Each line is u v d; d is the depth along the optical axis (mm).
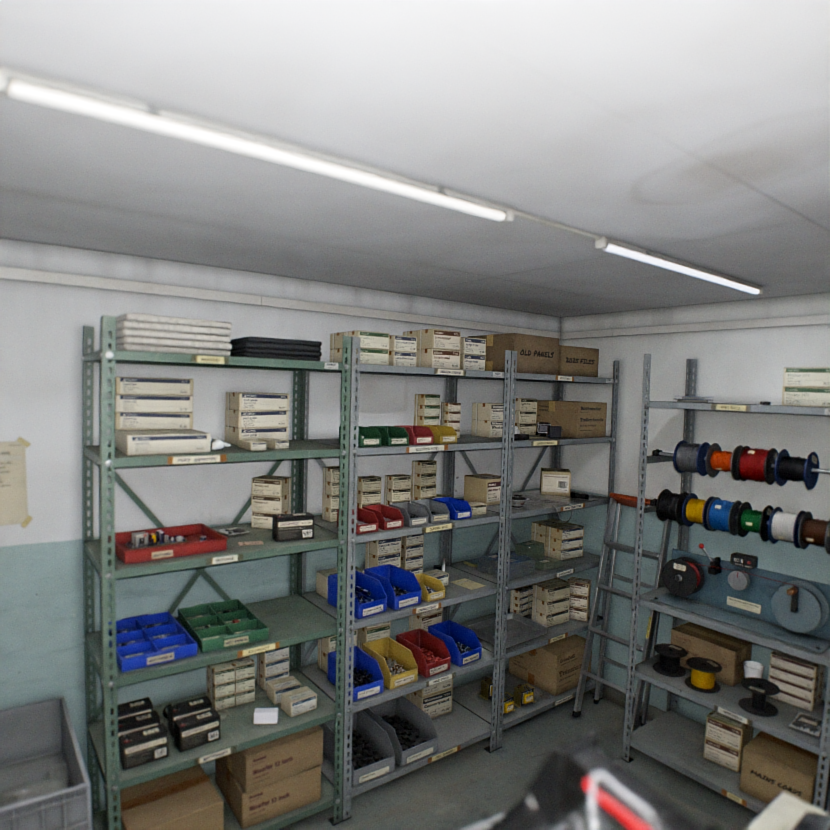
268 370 2610
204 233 1899
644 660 2955
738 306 2881
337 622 2359
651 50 810
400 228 1791
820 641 2316
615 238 1822
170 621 2311
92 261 2167
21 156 1250
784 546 2710
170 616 2310
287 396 2470
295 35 803
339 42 819
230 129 1101
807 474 2299
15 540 2060
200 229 1850
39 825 1600
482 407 3156
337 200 1535
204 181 1407
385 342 2517
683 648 2867
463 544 3362
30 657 2101
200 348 2041
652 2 706
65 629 2169
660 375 3223
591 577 3587
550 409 3419
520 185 1383
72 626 2183
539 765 2835
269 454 2155
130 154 1241
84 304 2160
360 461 2921
